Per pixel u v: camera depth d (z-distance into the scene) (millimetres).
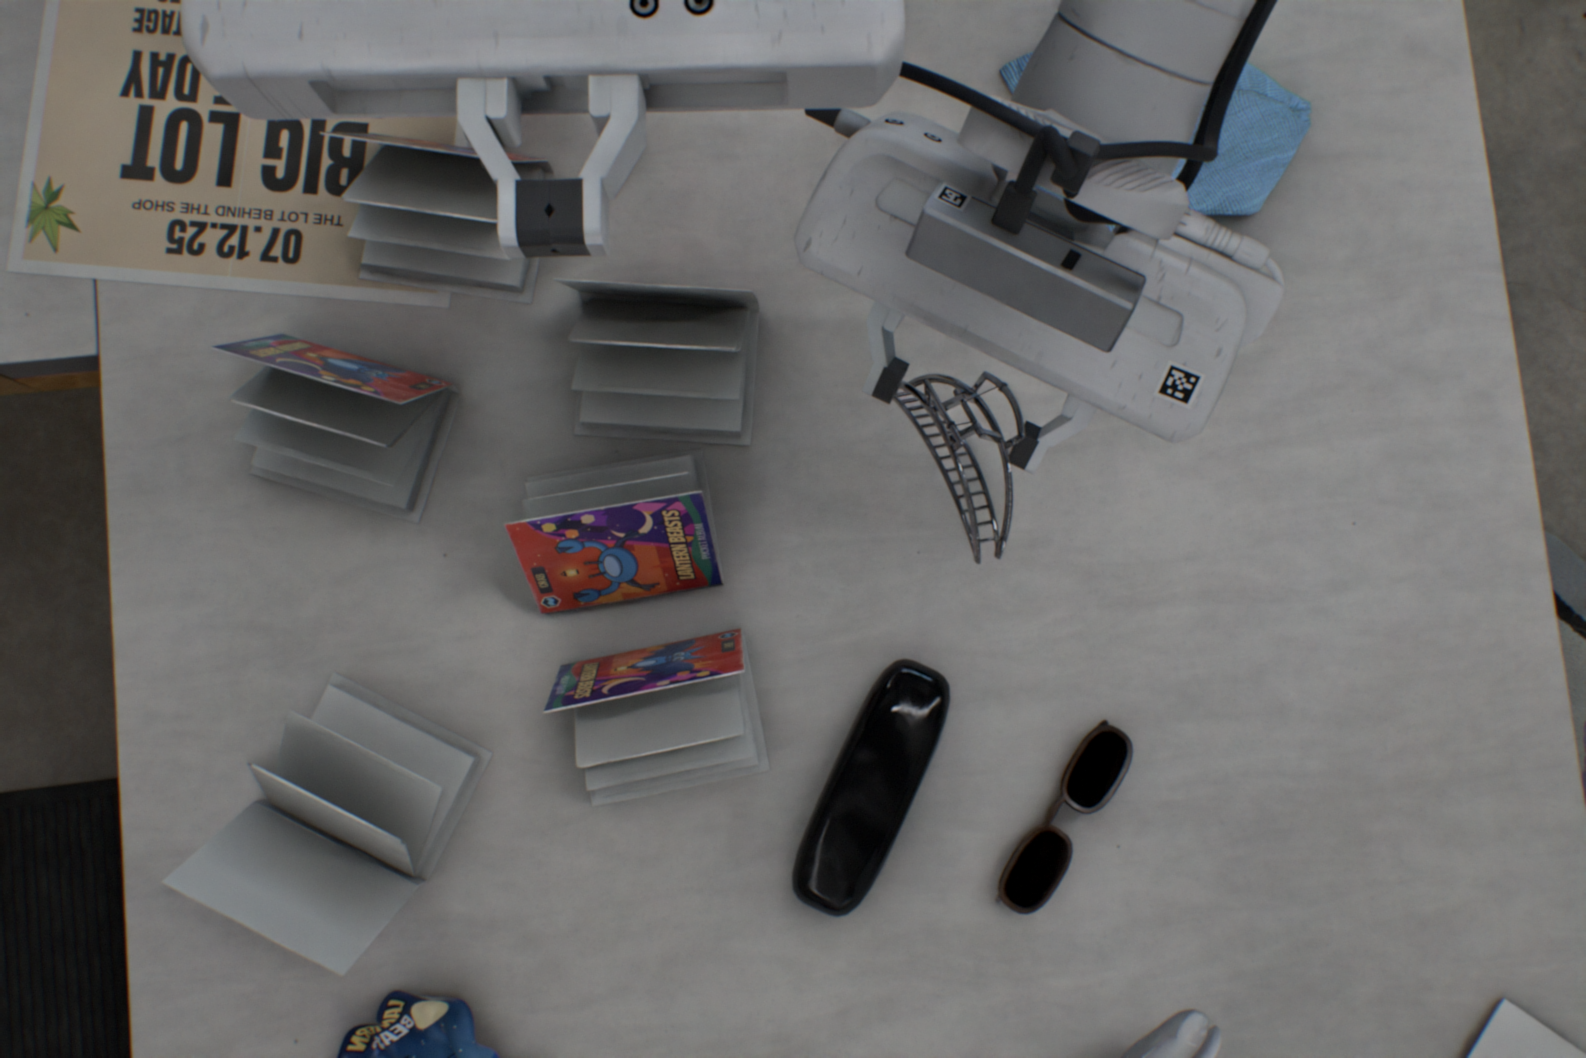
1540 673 854
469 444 864
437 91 411
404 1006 815
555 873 838
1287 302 877
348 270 875
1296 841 843
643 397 852
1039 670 852
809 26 383
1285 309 877
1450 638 856
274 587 854
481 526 859
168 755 843
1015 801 844
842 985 832
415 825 803
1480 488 866
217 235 876
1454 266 881
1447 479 867
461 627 853
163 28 890
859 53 383
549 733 846
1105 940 836
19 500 1763
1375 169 887
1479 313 878
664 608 855
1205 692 852
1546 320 1801
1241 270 588
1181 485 865
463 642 852
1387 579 860
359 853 821
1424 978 835
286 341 831
